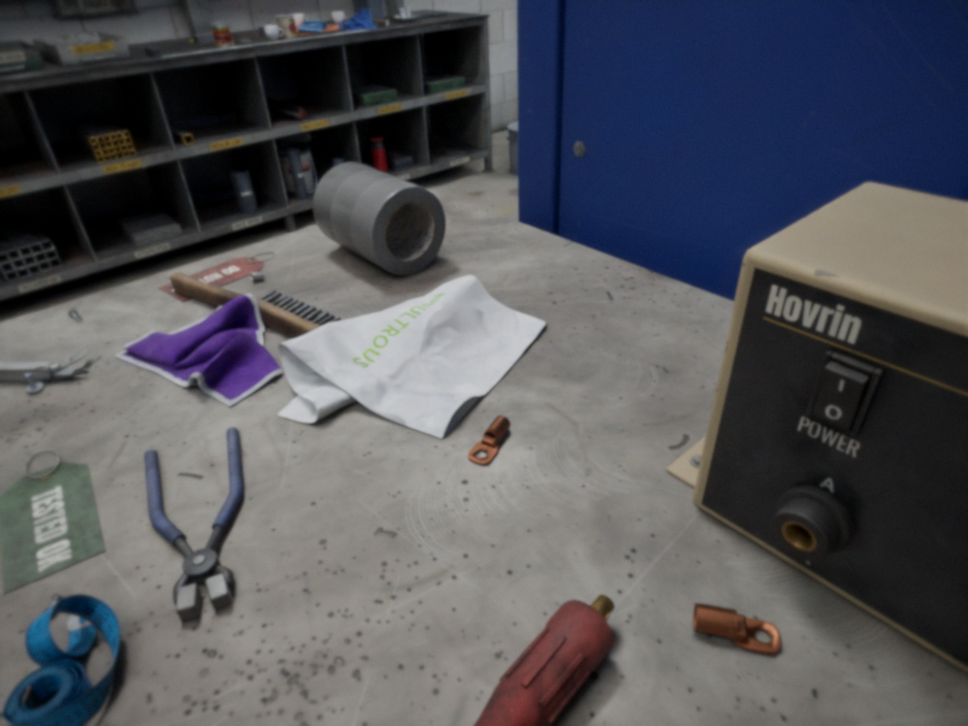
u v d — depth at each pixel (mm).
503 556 454
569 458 536
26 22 2765
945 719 351
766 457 411
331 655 395
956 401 311
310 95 3490
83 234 2670
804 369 365
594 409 589
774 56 665
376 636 405
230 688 380
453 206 1044
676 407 588
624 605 417
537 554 454
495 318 709
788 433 391
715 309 736
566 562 447
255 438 571
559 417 581
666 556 449
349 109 3249
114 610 427
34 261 2637
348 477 525
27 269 2605
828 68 632
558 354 668
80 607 405
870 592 393
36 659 375
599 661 367
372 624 412
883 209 406
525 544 462
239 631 411
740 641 390
